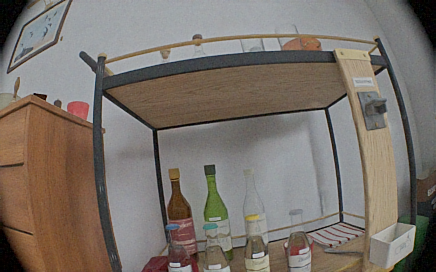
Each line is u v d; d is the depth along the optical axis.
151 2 0.935
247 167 0.787
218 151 0.798
